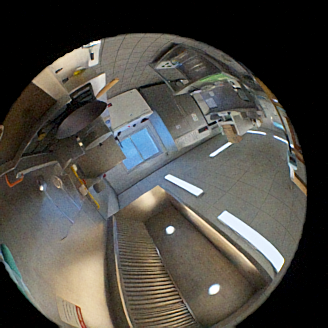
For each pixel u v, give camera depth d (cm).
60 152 83.6
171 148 309.6
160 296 63.8
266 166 113.5
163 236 140.6
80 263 60.9
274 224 55.2
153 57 77.8
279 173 80.0
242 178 138.0
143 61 89.7
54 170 91.8
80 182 136.8
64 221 73.5
